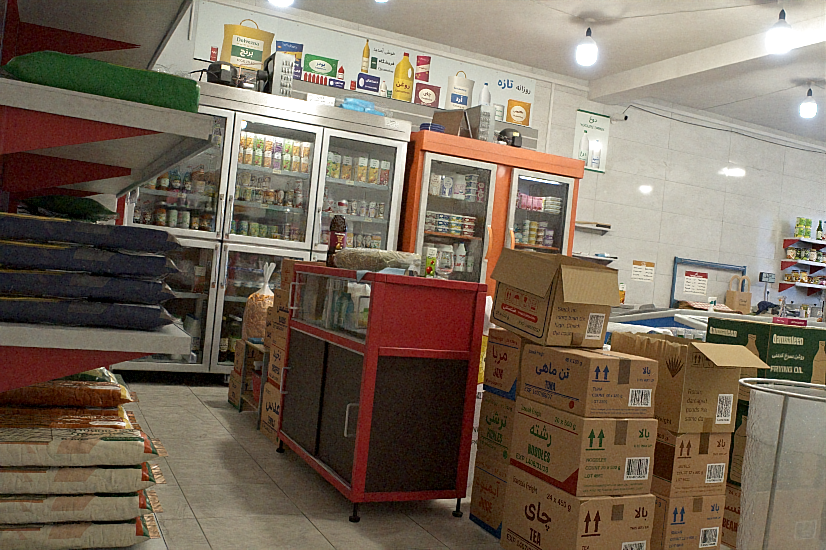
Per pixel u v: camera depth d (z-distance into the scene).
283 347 3.952
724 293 8.600
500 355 2.936
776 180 8.873
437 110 6.416
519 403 2.744
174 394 5.030
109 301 1.040
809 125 8.475
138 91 1.024
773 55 5.700
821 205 9.231
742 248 8.687
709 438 2.814
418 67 6.842
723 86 7.327
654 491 2.807
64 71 0.984
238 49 6.155
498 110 7.219
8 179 1.655
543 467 2.578
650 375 2.542
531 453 2.648
